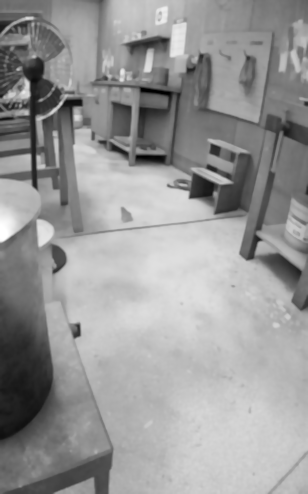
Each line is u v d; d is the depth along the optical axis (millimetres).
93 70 5259
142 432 824
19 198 360
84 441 464
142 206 2228
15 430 427
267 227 1704
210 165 2467
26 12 3763
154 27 3130
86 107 5617
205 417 878
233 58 2113
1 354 347
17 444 438
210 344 1140
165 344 1120
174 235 1881
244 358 1092
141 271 1504
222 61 2243
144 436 814
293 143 1812
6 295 325
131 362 1034
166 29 2915
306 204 1347
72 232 1773
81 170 2908
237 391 965
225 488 697
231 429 846
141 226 1934
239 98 2181
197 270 1571
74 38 4734
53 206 2082
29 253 357
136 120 2932
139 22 3431
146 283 1425
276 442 806
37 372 438
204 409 902
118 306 1269
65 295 1289
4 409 390
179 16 2638
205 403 920
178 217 2134
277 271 1679
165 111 3260
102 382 953
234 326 1238
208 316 1276
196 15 2395
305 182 1697
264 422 866
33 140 1164
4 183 405
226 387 977
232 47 2085
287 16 1513
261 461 758
